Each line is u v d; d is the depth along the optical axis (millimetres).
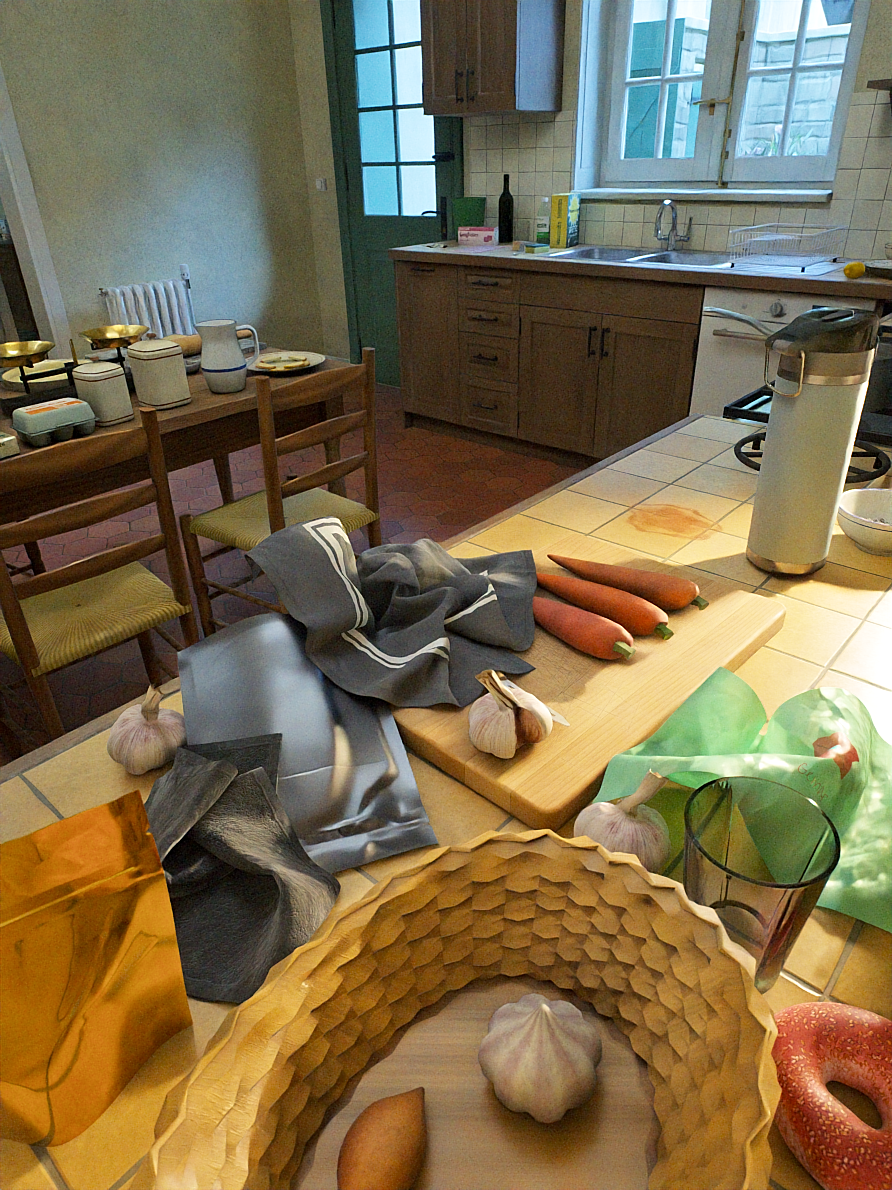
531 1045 343
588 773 529
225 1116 314
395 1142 321
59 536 3113
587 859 404
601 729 569
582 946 402
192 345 2329
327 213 4789
